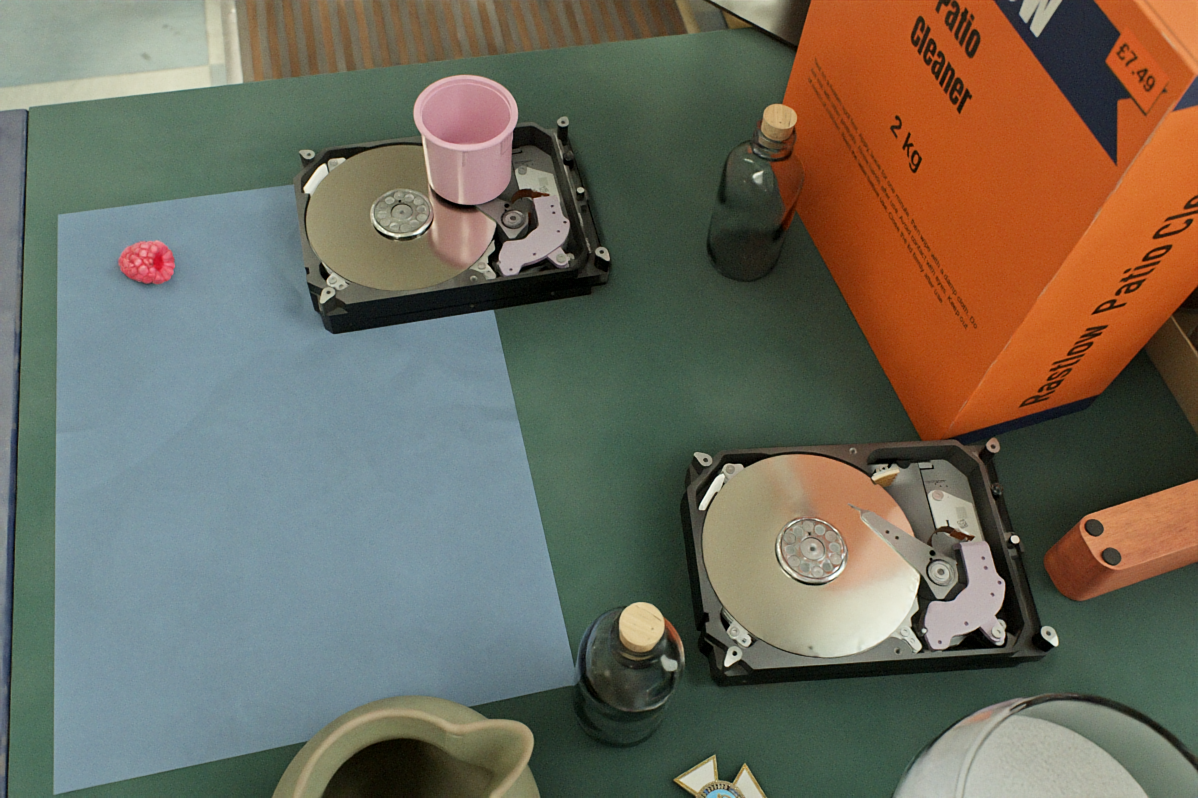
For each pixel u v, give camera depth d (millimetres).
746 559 471
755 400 537
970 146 433
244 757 438
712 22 1553
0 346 524
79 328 533
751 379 543
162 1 1503
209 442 506
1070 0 360
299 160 595
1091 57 358
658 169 608
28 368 520
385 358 535
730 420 531
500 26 1514
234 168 589
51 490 490
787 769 450
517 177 584
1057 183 390
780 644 453
